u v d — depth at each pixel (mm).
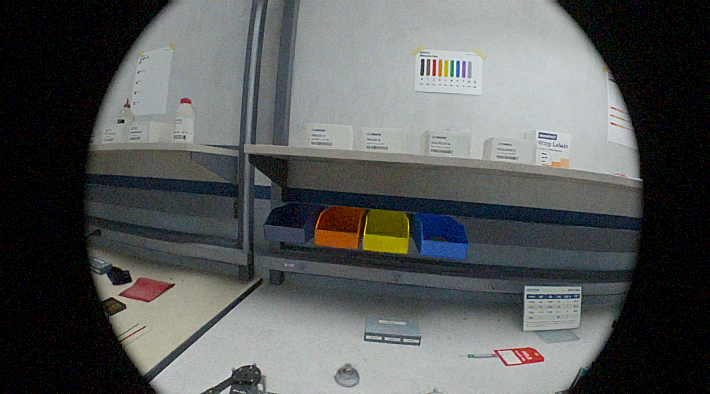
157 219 912
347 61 774
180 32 814
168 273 819
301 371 468
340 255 789
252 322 614
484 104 748
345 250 847
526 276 737
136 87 857
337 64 778
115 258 858
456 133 560
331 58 777
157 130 663
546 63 710
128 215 927
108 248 942
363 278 755
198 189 876
